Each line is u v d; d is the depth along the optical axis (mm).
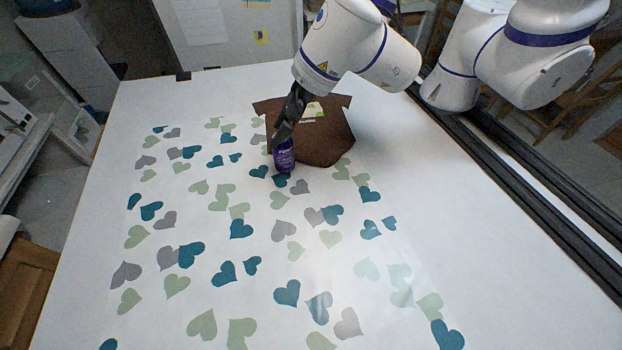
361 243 549
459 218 596
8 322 551
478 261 528
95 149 1336
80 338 428
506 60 549
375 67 439
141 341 426
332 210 603
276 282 493
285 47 1414
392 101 910
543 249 548
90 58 1508
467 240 559
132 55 1860
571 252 533
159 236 552
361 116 848
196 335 433
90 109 1546
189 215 587
